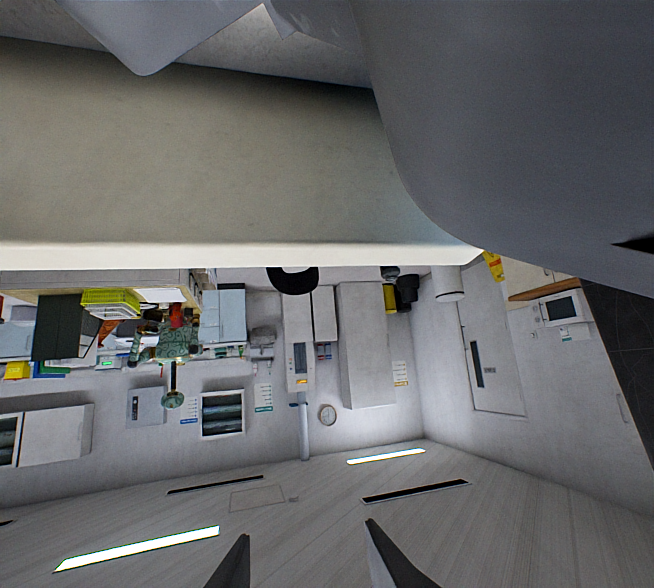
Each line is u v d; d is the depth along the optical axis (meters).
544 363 3.406
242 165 0.341
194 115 0.350
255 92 0.382
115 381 4.829
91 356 1.748
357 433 5.463
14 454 4.123
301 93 0.398
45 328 1.576
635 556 2.112
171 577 2.315
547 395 3.384
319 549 2.473
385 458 4.701
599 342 2.887
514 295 3.077
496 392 4.081
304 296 5.482
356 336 5.333
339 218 0.343
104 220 0.288
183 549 2.679
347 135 0.389
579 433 3.082
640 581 1.884
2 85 0.313
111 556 2.668
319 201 0.345
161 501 3.834
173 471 4.738
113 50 0.076
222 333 4.724
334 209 0.346
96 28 0.070
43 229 0.274
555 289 2.732
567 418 3.188
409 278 5.405
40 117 0.310
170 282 1.649
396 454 4.816
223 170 0.333
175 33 0.072
